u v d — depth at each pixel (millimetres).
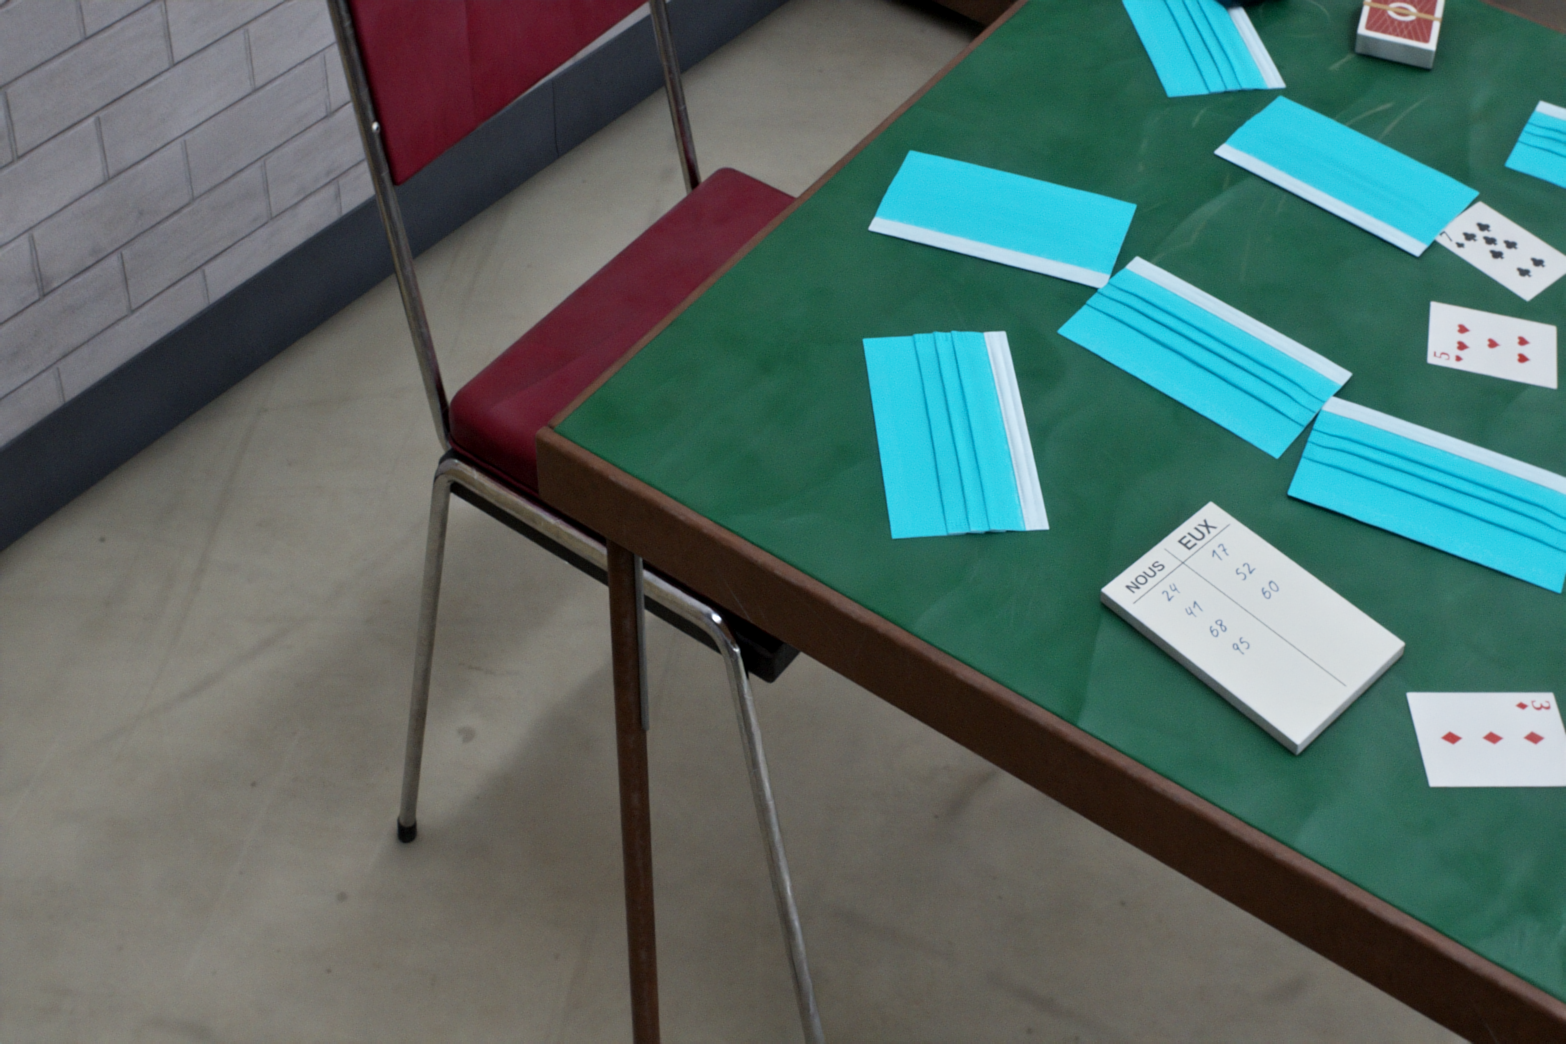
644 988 1640
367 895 2125
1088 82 1690
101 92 2375
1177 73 1699
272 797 2212
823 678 2335
